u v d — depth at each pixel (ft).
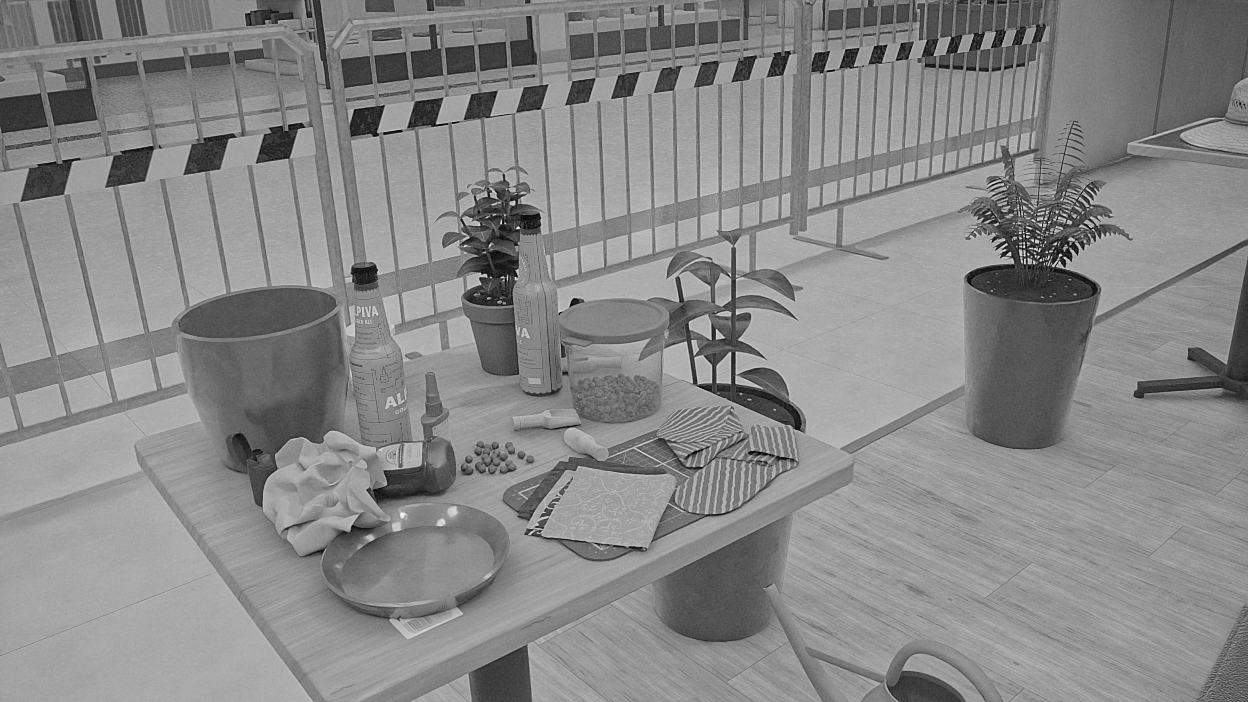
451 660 2.621
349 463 3.325
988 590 6.806
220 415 3.440
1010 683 5.937
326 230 9.416
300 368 3.428
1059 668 6.038
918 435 8.995
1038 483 8.116
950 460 8.539
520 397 4.134
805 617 6.620
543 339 4.038
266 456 3.293
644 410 3.897
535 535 3.138
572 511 3.202
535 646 6.446
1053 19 16.740
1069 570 6.978
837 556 7.267
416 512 3.192
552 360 4.089
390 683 2.523
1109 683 5.891
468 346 4.696
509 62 10.170
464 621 2.750
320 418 3.567
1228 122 8.552
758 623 6.433
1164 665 6.011
